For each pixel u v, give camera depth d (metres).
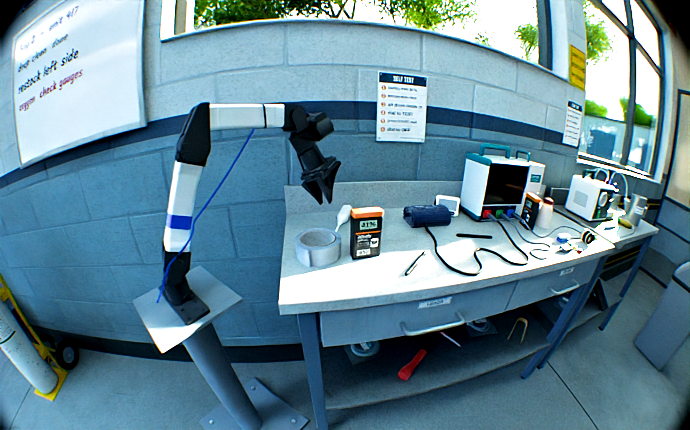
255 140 0.756
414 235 0.714
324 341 0.544
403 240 0.687
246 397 0.781
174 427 0.804
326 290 0.496
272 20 0.575
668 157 1.161
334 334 0.538
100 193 0.710
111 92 0.558
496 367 0.832
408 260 0.594
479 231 0.739
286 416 0.948
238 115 0.485
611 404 0.682
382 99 0.752
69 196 0.674
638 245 1.614
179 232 0.483
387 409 0.996
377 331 0.556
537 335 0.939
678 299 0.633
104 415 0.721
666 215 1.345
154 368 1.081
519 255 0.601
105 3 0.385
